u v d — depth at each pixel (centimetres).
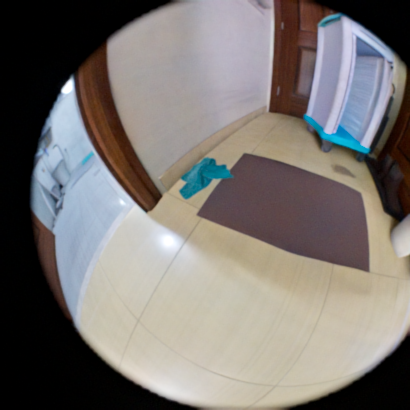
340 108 41.9
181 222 39.0
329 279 27.2
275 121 98.8
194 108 42.0
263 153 63.3
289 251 32.5
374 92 27.2
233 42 31.3
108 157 19.8
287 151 65.5
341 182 51.8
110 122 16.0
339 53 19.6
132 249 31.6
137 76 14.8
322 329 18.0
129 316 17.1
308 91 83.5
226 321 22.0
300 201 43.6
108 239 31.9
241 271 30.5
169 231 36.9
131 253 30.7
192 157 53.8
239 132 80.3
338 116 45.9
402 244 22.6
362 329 12.9
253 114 94.5
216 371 10.9
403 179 38.1
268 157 61.1
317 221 38.2
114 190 49.2
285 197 44.6
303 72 69.6
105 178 57.2
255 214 40.0
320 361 10.0
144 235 35.3
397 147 42.9
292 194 45.5
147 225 37.7
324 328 18.1
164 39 10.3
